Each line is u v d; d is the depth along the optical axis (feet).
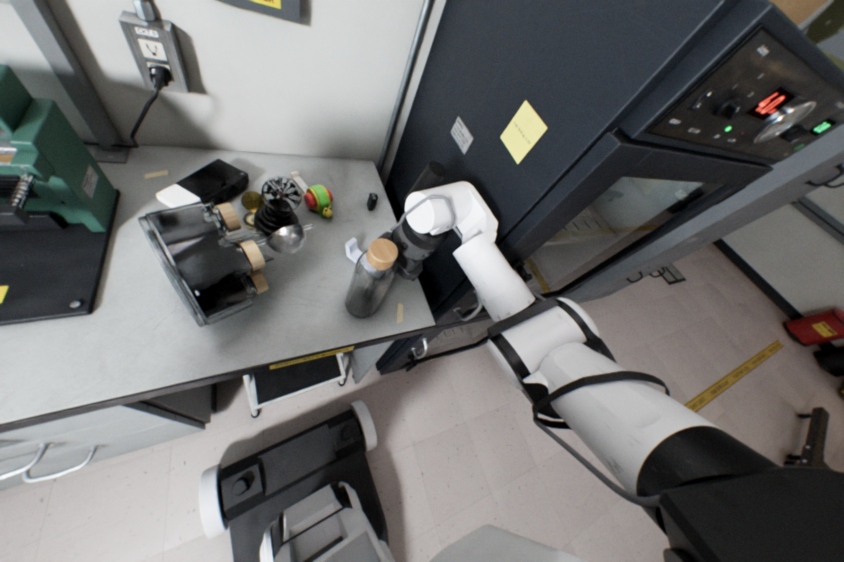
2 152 1.252
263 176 2.458
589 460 5.048
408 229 1.607
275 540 1.786
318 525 1.755
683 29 0.915
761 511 0.479
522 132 1.517
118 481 3.129
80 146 1.576
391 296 2.200
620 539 4.481
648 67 1.006
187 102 2.126
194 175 2.079
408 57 2.308
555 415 1.115
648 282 9.028
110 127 2.011
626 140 1.156
